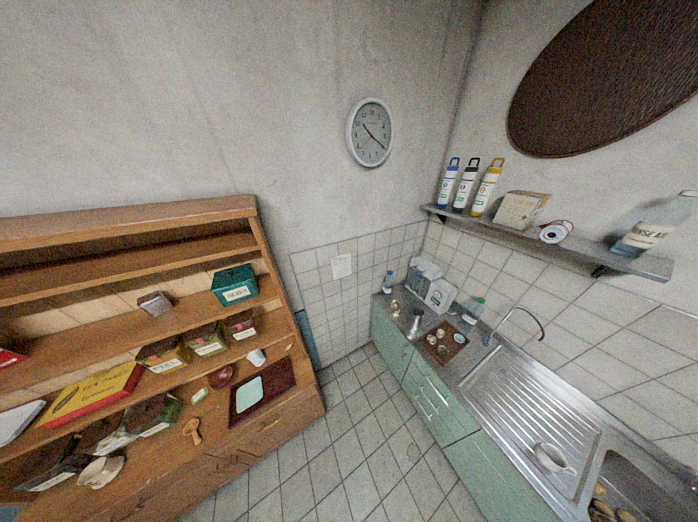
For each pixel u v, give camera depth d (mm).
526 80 688
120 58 410
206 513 1030
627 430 719
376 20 607
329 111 673
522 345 1000
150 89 451
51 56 371
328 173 791
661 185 530
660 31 458
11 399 616
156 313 631
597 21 529
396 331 1297
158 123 485
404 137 893
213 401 893
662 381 620
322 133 698
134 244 573
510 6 697
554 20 617
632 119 522
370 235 1117
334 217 923
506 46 737
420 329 1184
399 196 1083
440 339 1112
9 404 620
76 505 630
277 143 641
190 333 712
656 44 466
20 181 425
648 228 510
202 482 923
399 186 1042
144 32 409
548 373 914
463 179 922
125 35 399
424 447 1253
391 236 1228
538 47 664
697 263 515
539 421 776
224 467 922
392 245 1286
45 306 542
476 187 993
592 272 699
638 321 630
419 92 814
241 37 482
